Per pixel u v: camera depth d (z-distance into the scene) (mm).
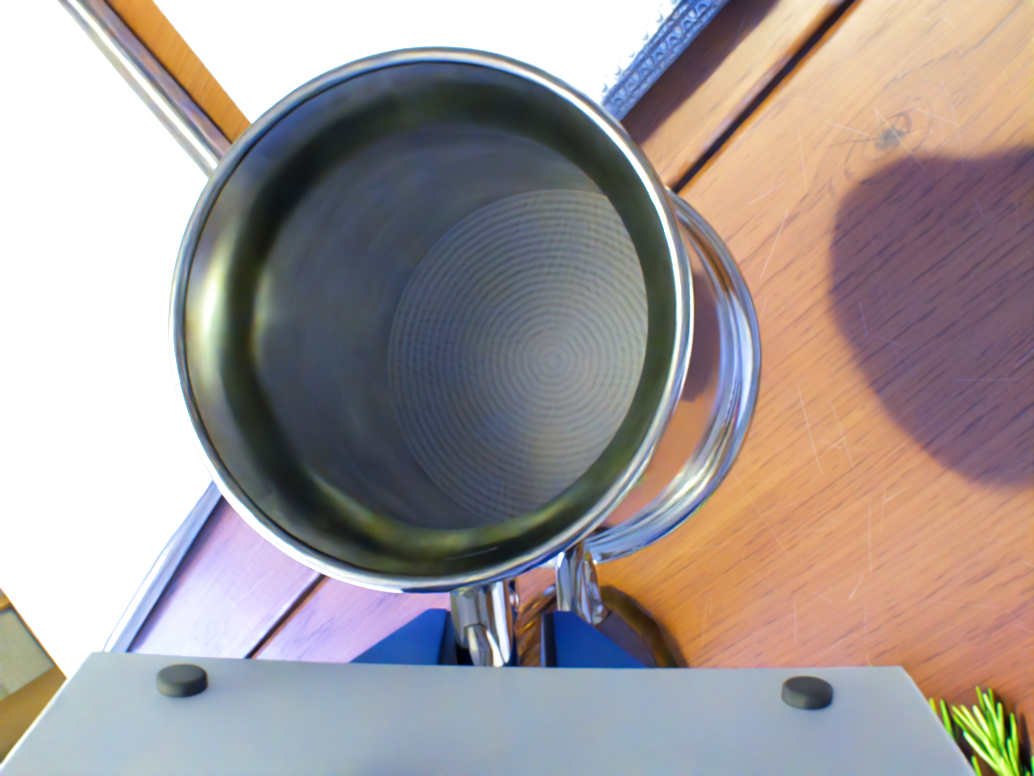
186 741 131
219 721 136
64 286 660
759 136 441
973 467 439
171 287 216
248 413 223
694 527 519
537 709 142
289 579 684
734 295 307
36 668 2492
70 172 623
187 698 142
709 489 308
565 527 199
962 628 464
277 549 680
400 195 281
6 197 663
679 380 196
